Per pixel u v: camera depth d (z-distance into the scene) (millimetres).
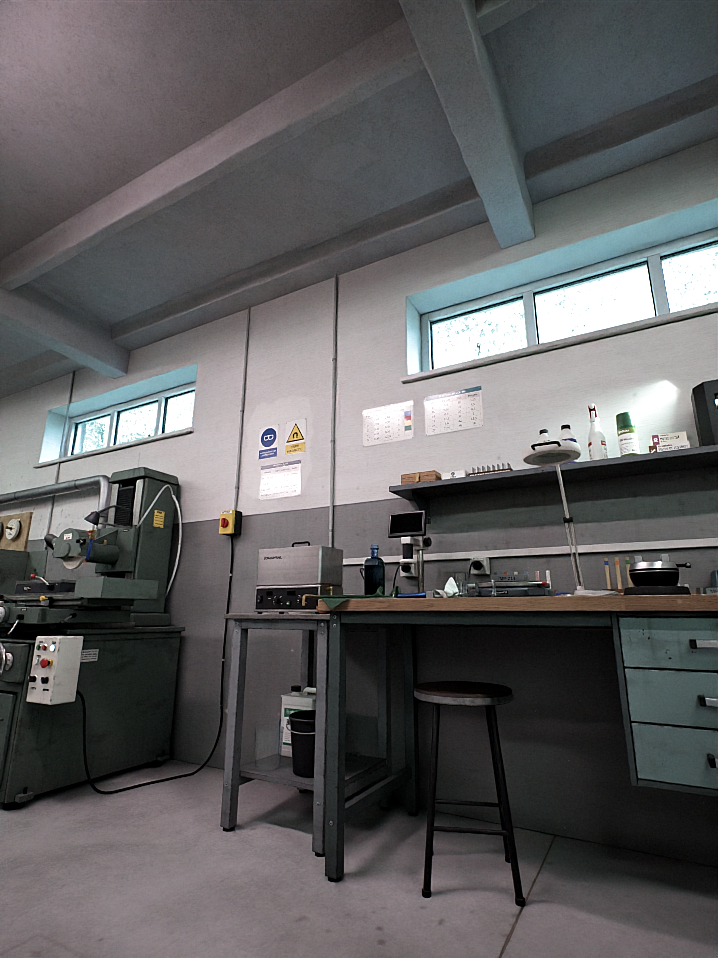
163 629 2856
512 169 2146
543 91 2129
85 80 2123
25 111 2257
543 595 1494
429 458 2521
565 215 2463
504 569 2221
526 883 1569
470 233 2706
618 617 1357
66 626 2488
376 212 2763
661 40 1938
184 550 3212
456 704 1591
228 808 1948
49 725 2289
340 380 2910
